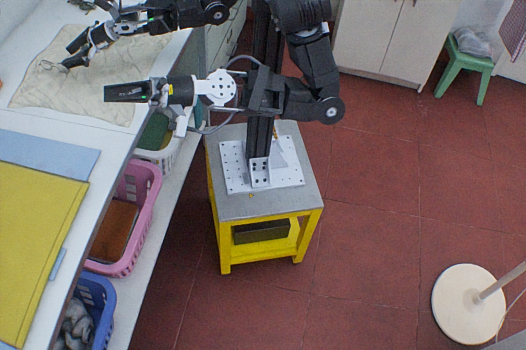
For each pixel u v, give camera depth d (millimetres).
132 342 1387
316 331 1470
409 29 1945
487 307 1502
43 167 809
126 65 1023
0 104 921
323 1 624
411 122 2142
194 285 1545
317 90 793
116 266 1119
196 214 1729
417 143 2058
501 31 2058
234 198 1241
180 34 1112
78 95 951
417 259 1671
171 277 1556
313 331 1470
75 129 888
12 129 876
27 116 902
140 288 1319
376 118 2135
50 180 788
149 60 1036
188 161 1641
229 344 1420
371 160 1967
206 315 1478
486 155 2052
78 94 953
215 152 1336
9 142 840
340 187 1862
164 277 1553
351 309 1529
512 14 1919
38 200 757
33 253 690
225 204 1227
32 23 1132
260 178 1271
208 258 1616
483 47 2021
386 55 2111
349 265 1640
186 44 1104
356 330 1479
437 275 1630
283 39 888
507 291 1590
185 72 1711
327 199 1821
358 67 2220
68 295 674
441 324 1478
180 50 1071
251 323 1474
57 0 1212
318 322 1492
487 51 2039
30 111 912
